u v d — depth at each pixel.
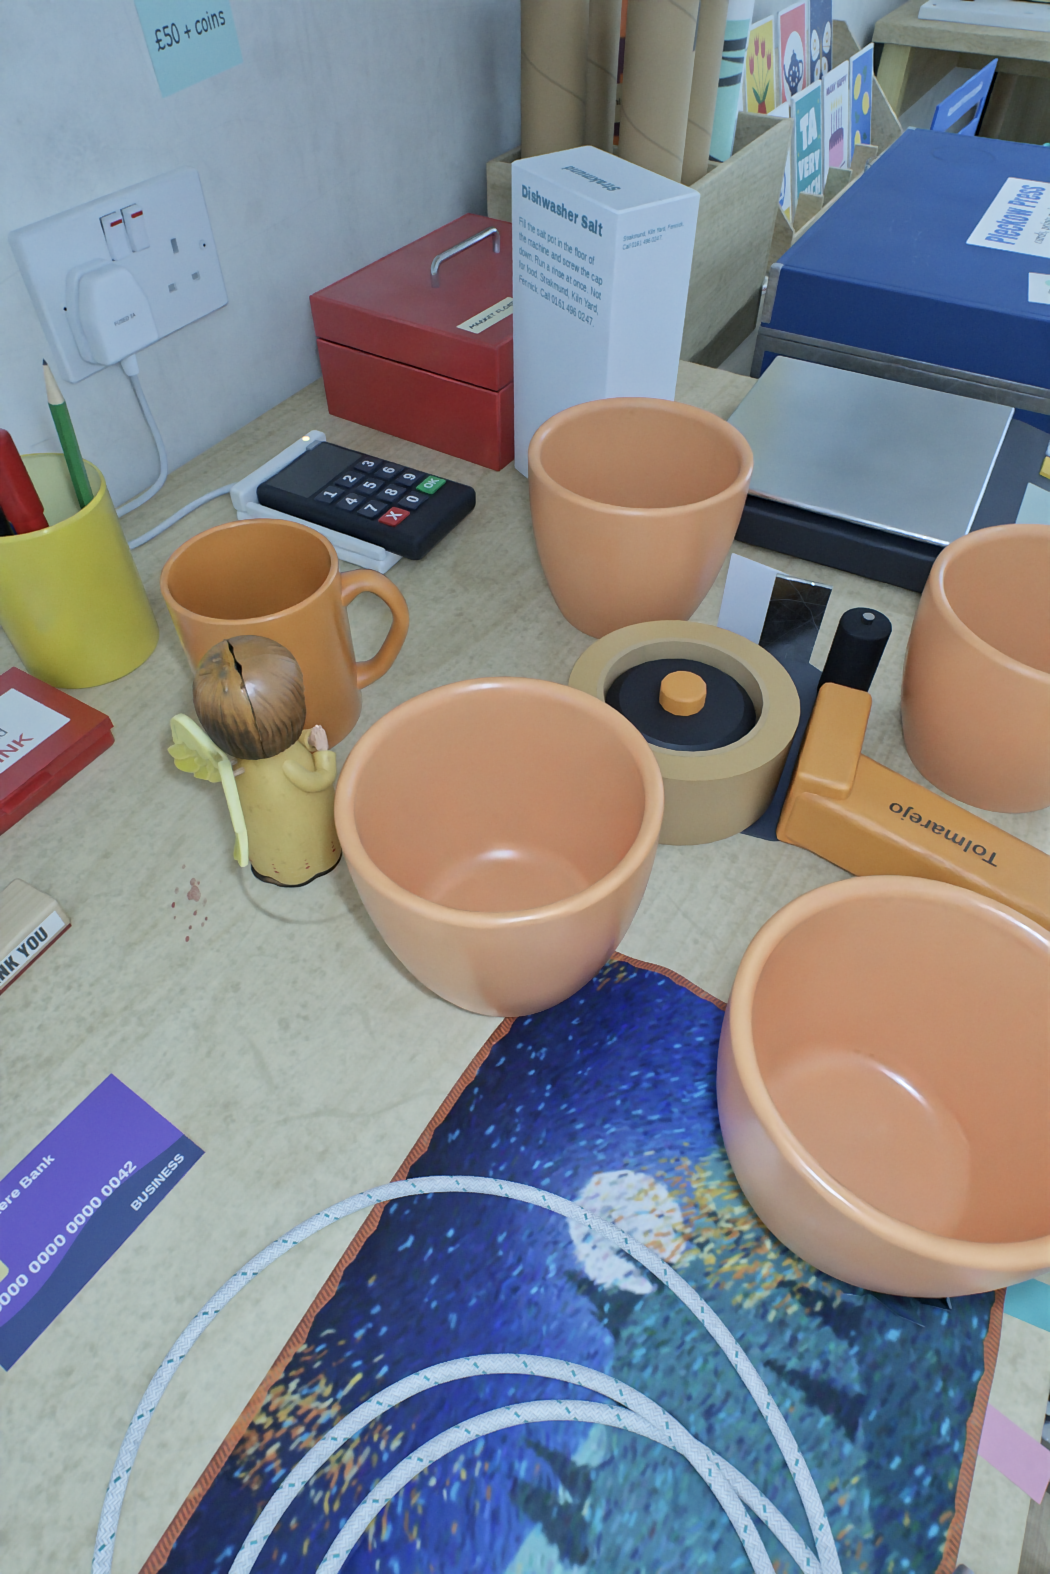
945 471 0.581
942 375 0.741
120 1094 0.356
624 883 0.303
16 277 0.529
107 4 0.515
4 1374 0.297
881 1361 0.297
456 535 0.604
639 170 0.502
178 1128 0.349
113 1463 0.281
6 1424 0.288
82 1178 0.335
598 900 0.297
